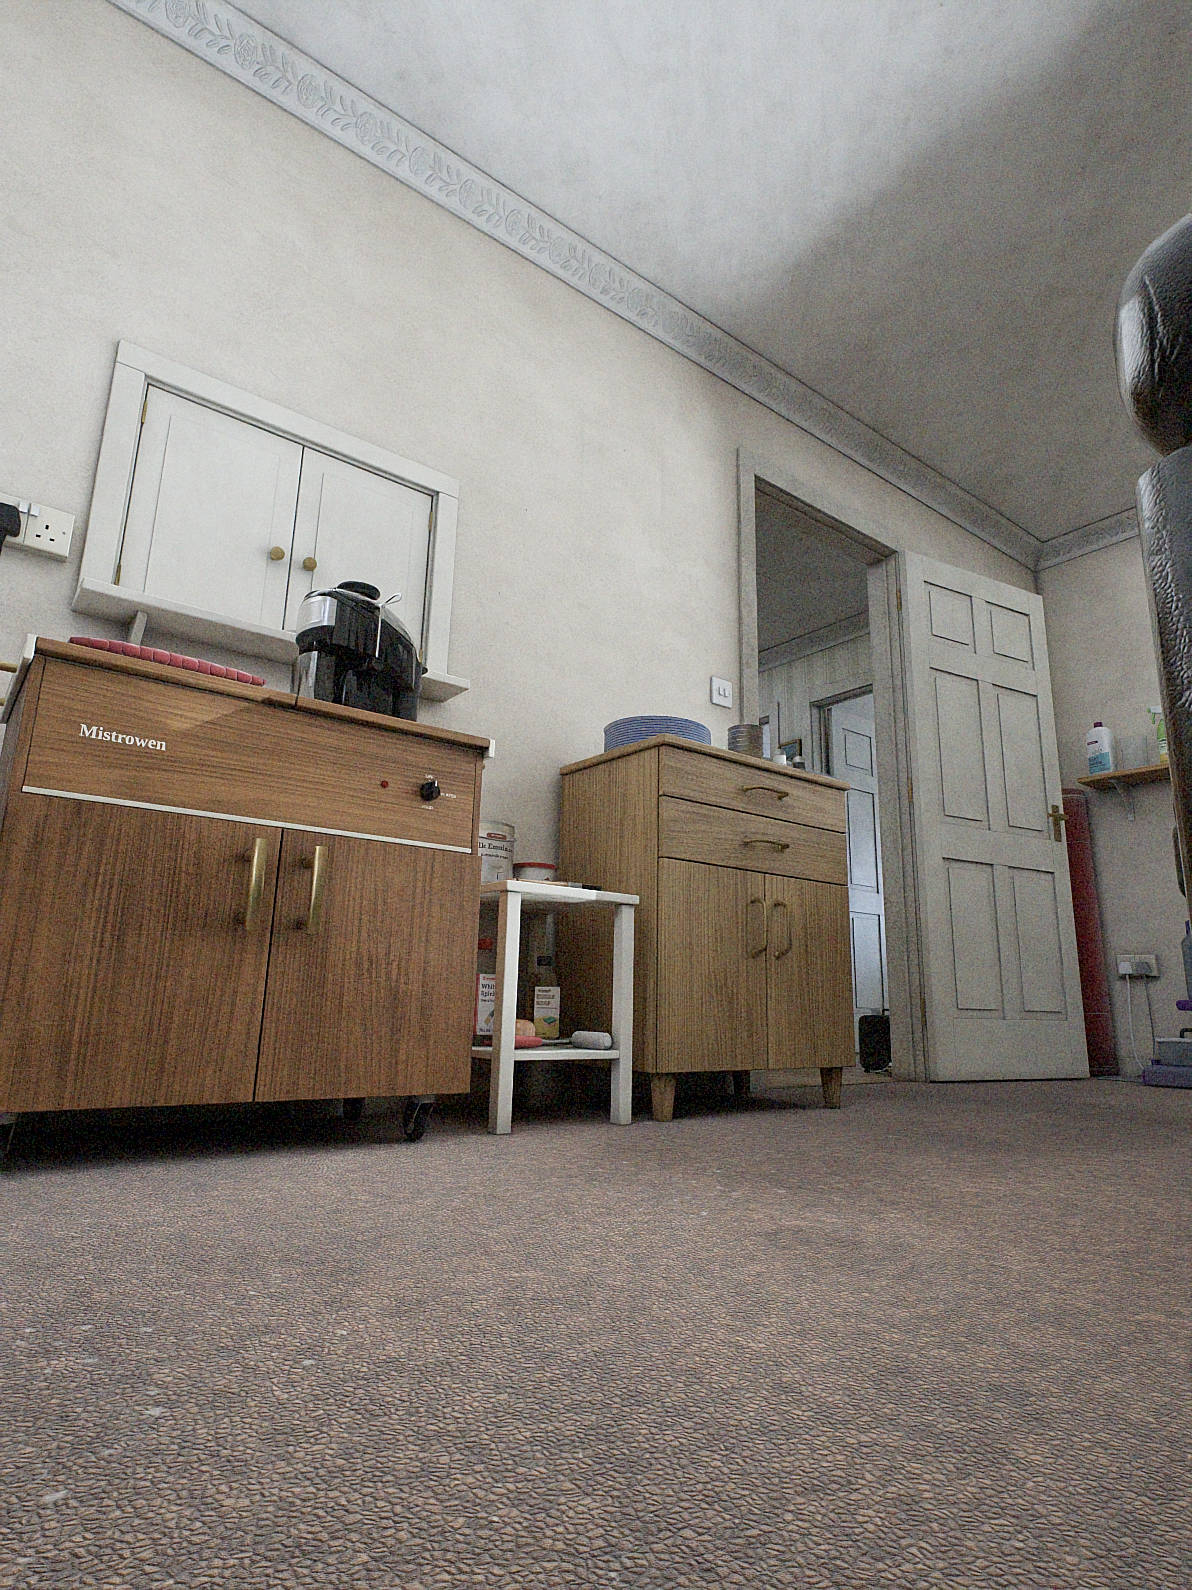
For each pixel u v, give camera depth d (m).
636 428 2.743
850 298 2.803
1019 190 2.421
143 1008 1.244
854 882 5.214
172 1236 0.891
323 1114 1.802
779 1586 0.377
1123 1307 0.750
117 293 1.841
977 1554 0.402
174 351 1.894
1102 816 3.892
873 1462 0.482
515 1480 0.454
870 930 5.230
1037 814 3.572
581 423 2.601
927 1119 2.026
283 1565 0.382
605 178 2.418
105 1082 1.201
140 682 1.332
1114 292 2.753
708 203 2.485
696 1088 2.422
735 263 2.683
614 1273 0.807
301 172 2.161
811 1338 0.661
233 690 1.396
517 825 2.226
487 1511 0.426
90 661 1.286
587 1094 2.201
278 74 2.129
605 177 2.415
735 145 2.315
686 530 2.806
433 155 2.347
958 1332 0.681
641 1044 1.902
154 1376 0.566
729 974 2.008
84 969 1.208
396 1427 0.507
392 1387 0.559
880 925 5.294
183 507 1.851
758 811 2.161
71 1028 1.188
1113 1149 1.643
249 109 2.103
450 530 2.236
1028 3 1.973
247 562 1.915
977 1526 0.424
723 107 2.218
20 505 1.629
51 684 1.259
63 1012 1.185
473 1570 0.382
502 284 2.503
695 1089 2.419
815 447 3.332
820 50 2.081
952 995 3.167
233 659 1.860
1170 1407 0.560
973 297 2.787
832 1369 0.605
